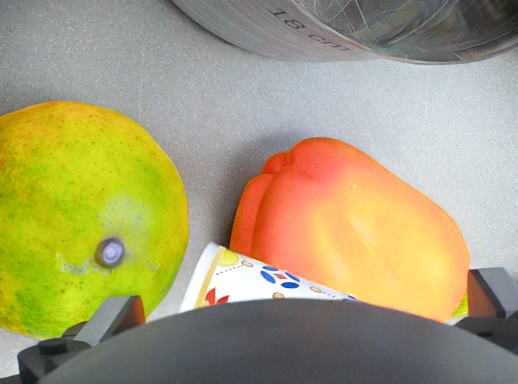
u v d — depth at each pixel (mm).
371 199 363
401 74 444
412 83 447
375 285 367
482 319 155
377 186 365
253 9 346
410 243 368
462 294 391
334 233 362
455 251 381
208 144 410
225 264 204
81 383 82
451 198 466
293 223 363
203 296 198
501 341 144
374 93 440
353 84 434
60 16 376
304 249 362
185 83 402
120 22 386
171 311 414
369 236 365
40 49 375
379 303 368
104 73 387
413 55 343
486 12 396
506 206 480
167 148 402
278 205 367
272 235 366
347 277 363
